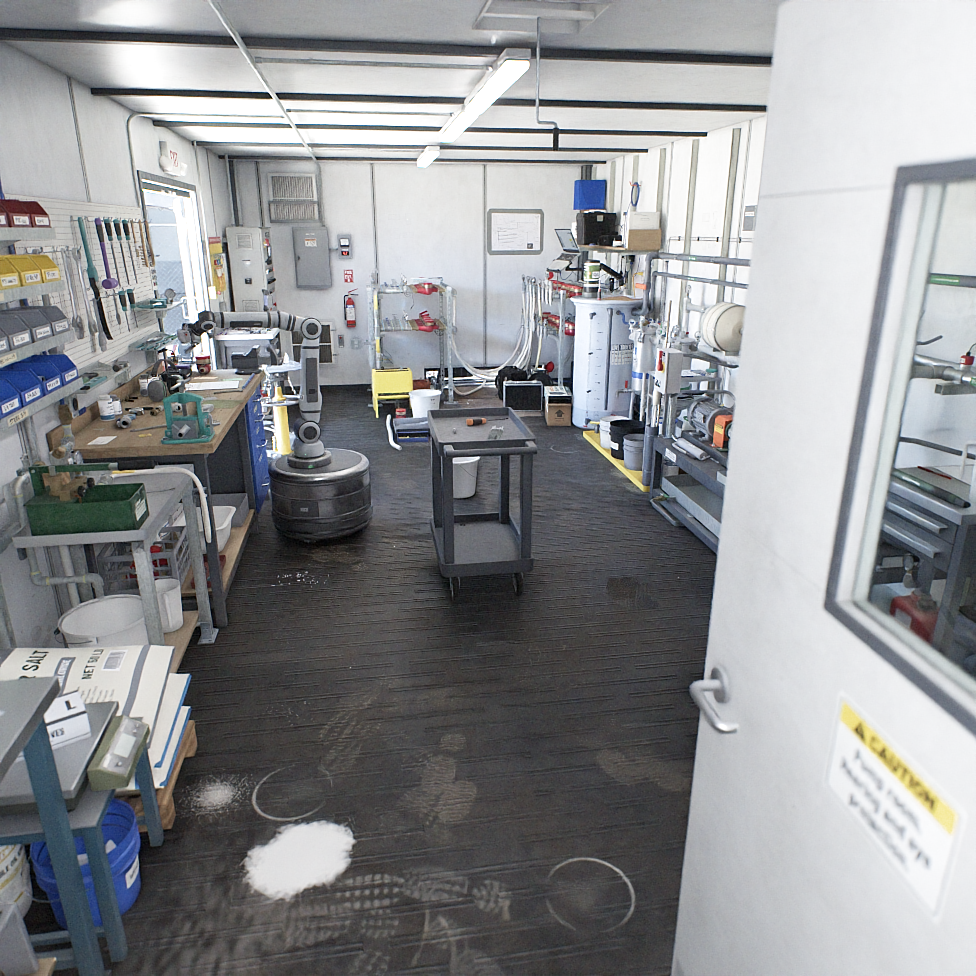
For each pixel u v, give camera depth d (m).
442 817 2.358
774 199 1.062
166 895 2.081
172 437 3.194
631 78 3.568
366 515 4.499
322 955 1.909
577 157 7.443
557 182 8.388
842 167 0.905
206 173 6.596
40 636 2.907
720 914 1.364
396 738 2.724
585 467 5.835
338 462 4.457
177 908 2.042
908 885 0.849
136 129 4.554
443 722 2.813
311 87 3.790
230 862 2.190
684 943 1.549
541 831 2.302
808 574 1.022
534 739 2.718
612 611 3.631
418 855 2.214
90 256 3.449
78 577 2.692
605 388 6.570
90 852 1.773
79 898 1.727
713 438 4.632
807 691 1.039
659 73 3.455
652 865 2.179
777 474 1.090
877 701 0.888
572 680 3.075
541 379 8.023
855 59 0.871
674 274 6.052
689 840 1.495
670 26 2.658
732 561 1.247
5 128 2.847
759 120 4.807
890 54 0.813
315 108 4.443
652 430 5.153
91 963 1.789
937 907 0.804
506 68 2.877
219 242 6.871
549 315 8.405
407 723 2.807
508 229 8.468
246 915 2.021
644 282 6.376
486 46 2.938
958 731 0.762
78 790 1.792
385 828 2.314
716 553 4.149
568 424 7.068
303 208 8.011
